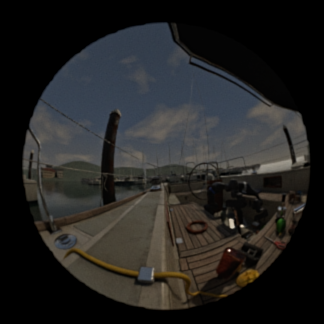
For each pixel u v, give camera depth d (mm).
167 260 103
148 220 280
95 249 80
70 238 92
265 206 528
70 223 181
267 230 172
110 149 1646
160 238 171
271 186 662
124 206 740
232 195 589
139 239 161
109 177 1557
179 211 1047
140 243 145
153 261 91
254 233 435
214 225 561
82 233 168
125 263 73
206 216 771
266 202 522
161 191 986
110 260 68
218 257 216
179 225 688
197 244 384
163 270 69
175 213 994
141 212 360
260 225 482
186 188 2525
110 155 1639
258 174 1018
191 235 502
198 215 839
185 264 231
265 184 843
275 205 357
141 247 130
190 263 233
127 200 892
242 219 778
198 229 568
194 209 1040
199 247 351
